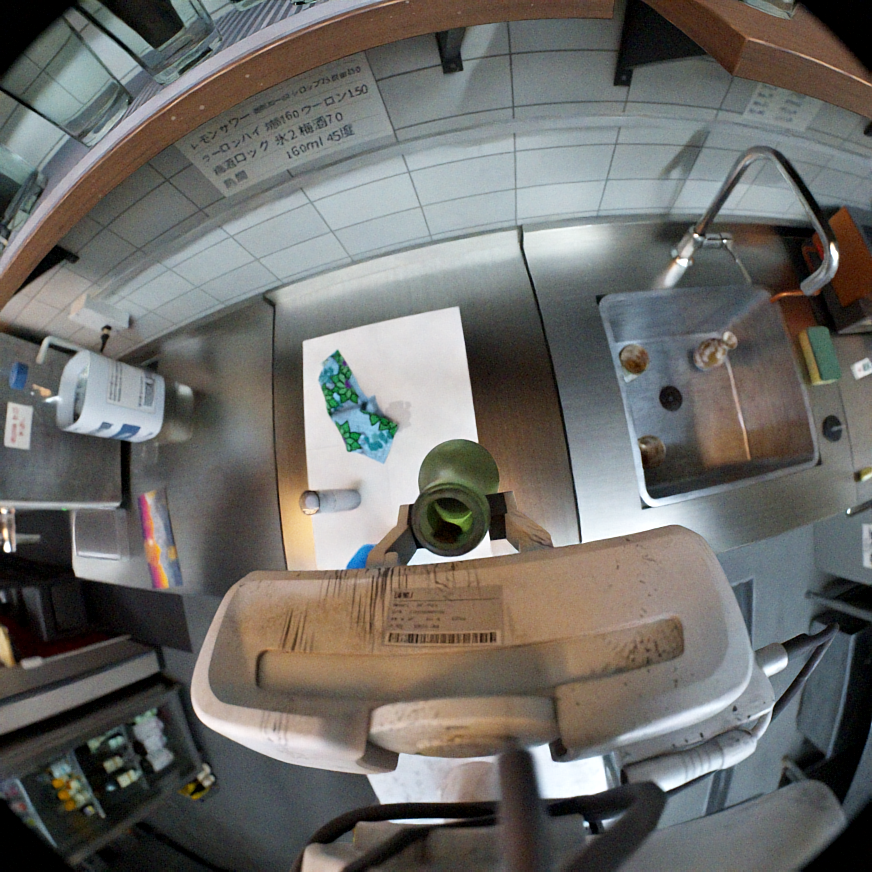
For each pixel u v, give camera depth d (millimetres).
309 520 587
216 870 1297
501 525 164
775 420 540
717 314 600
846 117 182
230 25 125
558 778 471
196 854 1347
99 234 352
